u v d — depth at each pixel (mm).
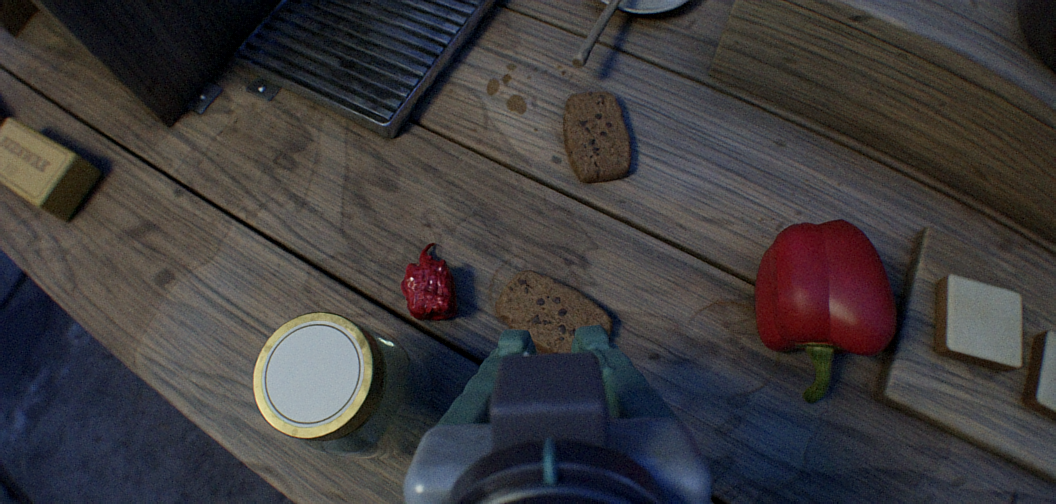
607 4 453
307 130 433
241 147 434
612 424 164
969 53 279
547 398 140
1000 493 291
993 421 293
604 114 397
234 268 395
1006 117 294
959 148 336
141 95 410
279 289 385
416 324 376
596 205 388
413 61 447
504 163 409
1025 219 345
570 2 458
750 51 374
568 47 440
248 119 443
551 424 138
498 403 140
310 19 477
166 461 1202
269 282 388
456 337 360
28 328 1363
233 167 427
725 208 376
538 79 431
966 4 292
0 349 1348
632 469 134
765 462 315
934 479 300
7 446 1244
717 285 357
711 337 345
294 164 422
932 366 309
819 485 307
